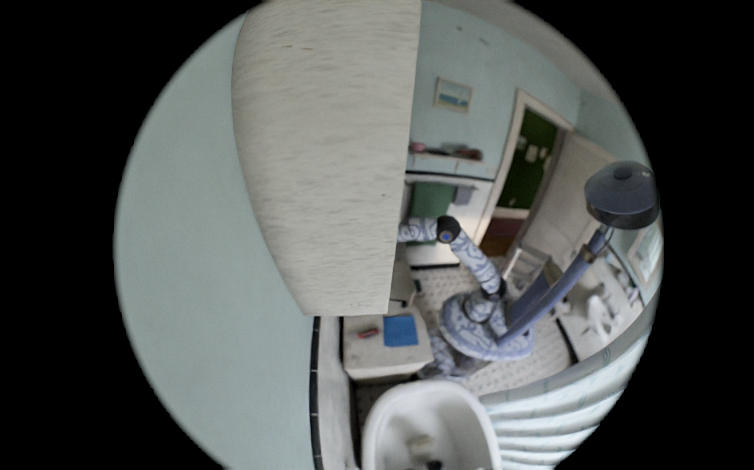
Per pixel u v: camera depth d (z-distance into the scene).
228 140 0.122
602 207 0.190
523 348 0.607
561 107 0.930
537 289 0.570
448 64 0.838
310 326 0.413
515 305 0.706
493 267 0.589
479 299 0.686
